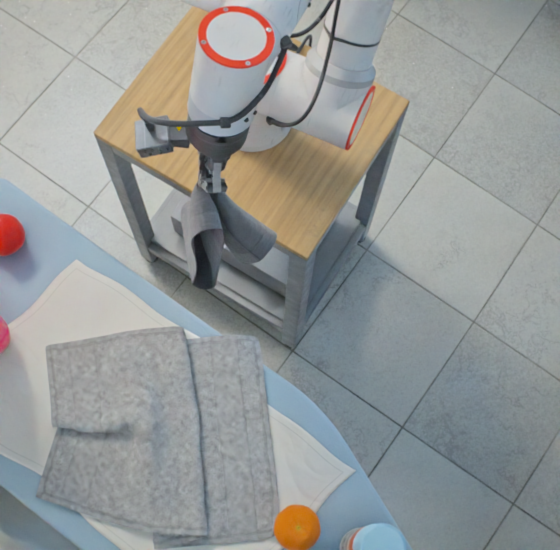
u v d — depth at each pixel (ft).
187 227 4.491
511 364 7.295
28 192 7.723
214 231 4.088
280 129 5.194
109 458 4.106
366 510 4.062
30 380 4.228
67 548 5.425
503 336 7.369
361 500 4.076
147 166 5.269
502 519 6.901
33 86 8.055
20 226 4.333
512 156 7.890
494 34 8.293
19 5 8.337
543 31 8.316
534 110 8.042
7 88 8.047
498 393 7.217
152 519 3.978
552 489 6.973
